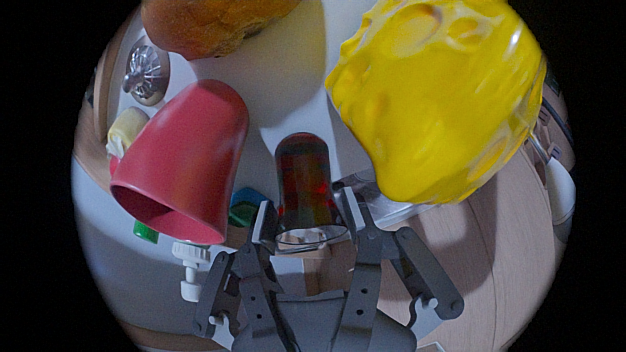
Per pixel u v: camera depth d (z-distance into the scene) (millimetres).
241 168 158
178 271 147
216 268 58
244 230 269
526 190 209
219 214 57
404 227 69
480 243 312
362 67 55
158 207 60
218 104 68
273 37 64
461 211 421
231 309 50
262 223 86
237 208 174
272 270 77
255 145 137
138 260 73
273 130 127
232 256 71
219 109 68
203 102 58
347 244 602
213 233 78
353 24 62
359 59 55
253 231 81
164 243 147
